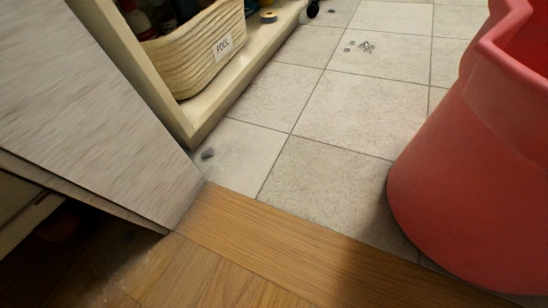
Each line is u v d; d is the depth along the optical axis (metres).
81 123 0.199
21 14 0.147
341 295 0.298
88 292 0.330
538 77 0.104
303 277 0.315
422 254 0.320
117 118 0.228
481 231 0.211
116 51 0.273
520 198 0.167
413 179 0.285
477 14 0.750
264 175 0.429
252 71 0.616
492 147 0.174
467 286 0.292
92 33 0.263
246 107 0.560
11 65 0.150
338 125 0.492
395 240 0.334
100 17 0.232
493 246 0.210
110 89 0.213
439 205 0.245
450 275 0.301
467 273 0.268
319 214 0.370
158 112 0.373
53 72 0.171
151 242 0.367
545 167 0.135
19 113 0.160
